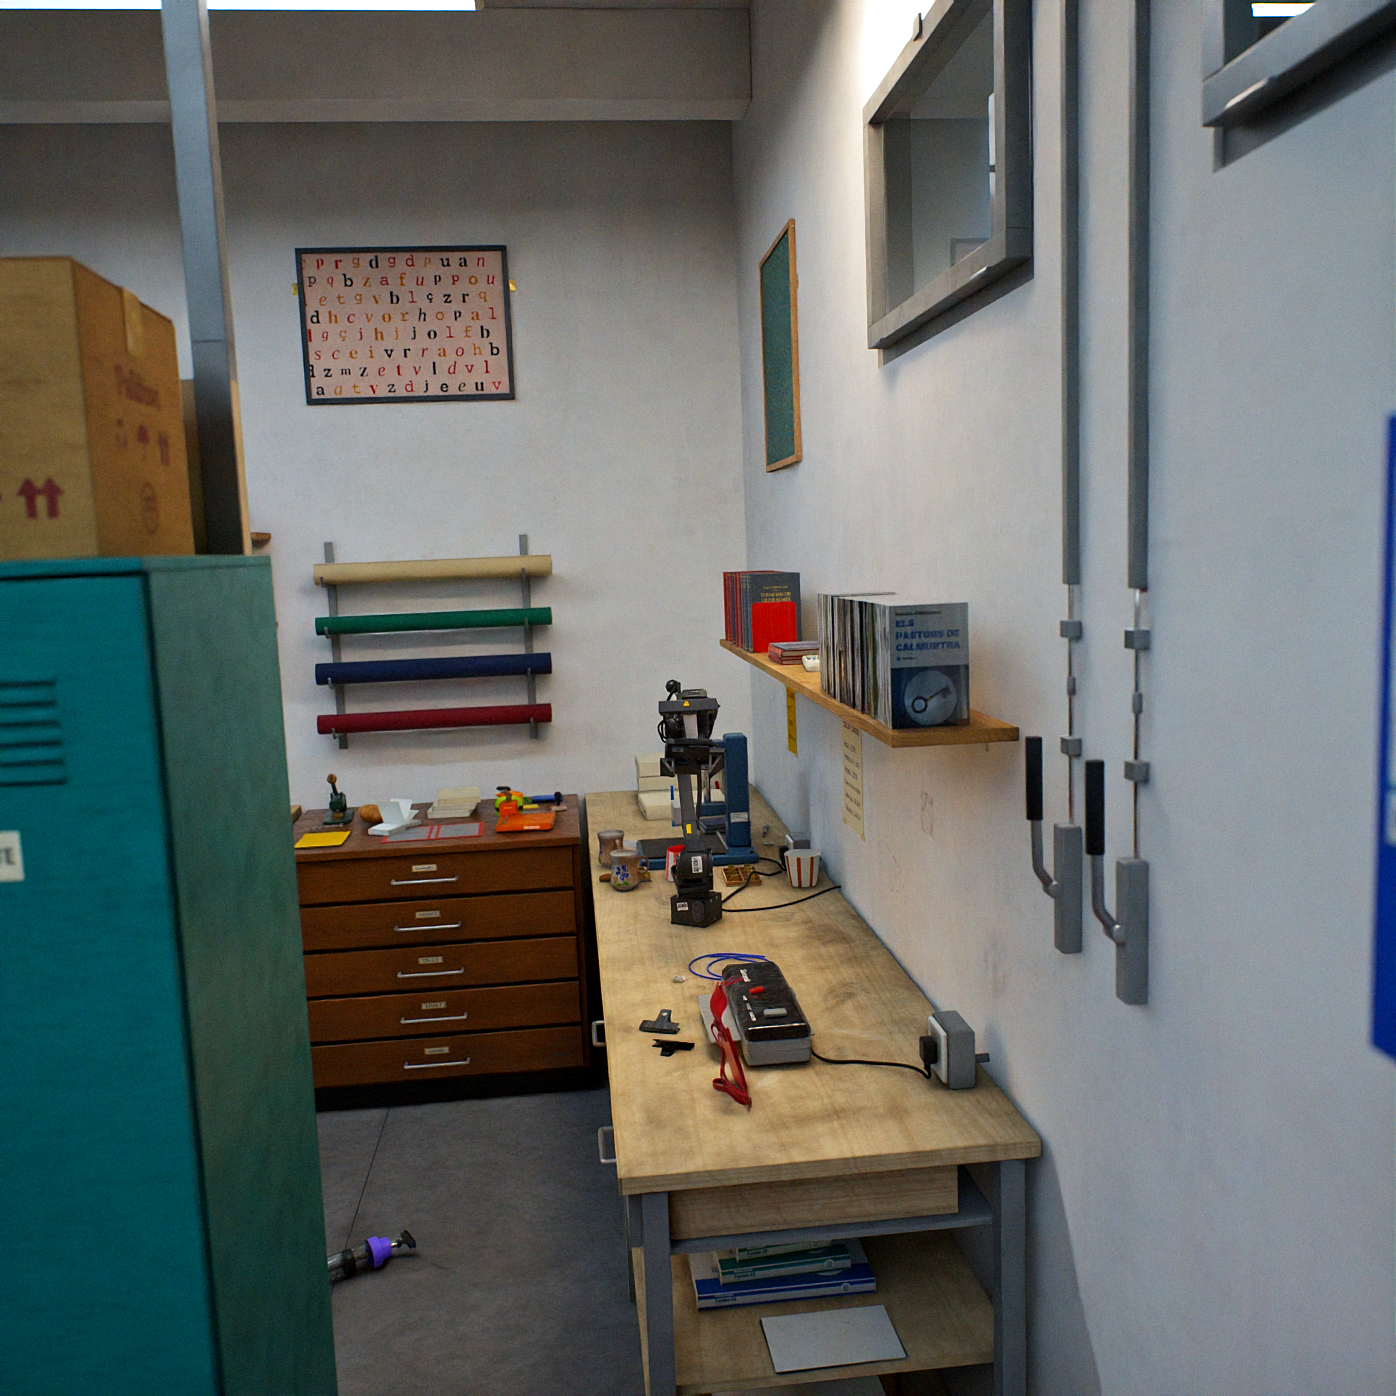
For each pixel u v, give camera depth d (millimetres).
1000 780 2049
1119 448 1552
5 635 999
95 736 1015
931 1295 2163
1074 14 1603
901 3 2373
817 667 2838
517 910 4081
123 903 1033
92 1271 1066
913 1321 2094
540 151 4507
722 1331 2087
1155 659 1486
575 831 4134
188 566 1126
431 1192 3583
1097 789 1515
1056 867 1748
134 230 4393
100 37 3855
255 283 4456
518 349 4580
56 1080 1044
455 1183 3629
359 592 4620
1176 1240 1510
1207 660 1365
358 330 4501
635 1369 2774
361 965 4047
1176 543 1420
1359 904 1121
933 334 2316
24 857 1020
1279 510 1213
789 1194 1954
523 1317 2980
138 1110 1054
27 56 3840
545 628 4709
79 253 4383
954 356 2170
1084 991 1749
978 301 2063
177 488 1311
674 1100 2093
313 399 4506
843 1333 2060
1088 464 1645
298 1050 1453
